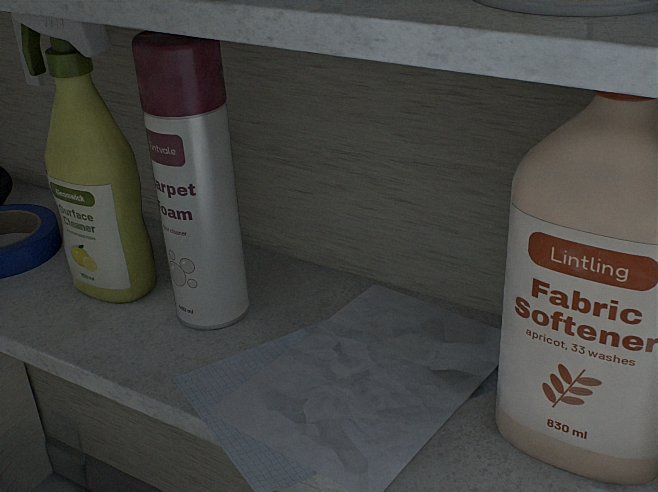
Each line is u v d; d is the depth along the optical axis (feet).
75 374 2.116
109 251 2.254
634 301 1.441
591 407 1.588
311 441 1.818
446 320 2.206
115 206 2.195
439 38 1.149
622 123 1.355
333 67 2.149
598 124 1.376
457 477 1.711
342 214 2.362
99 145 2.126
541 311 1.555
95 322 2.276
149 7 1.410
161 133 1.947
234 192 2.106
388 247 2.326
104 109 2.149
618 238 1.399
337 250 2.436
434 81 2.011
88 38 1.983
